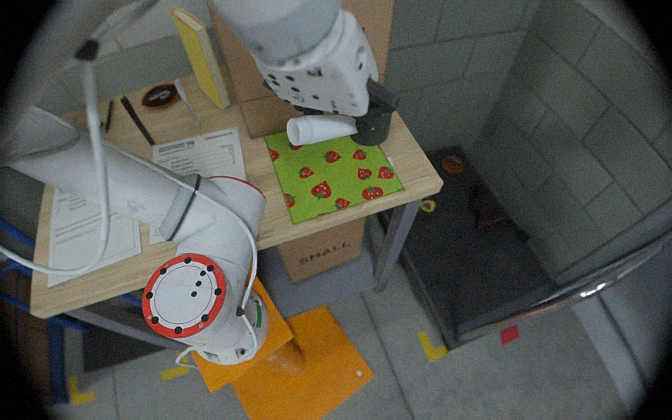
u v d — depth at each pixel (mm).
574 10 979
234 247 463
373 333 1377
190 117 794
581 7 947
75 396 1197
